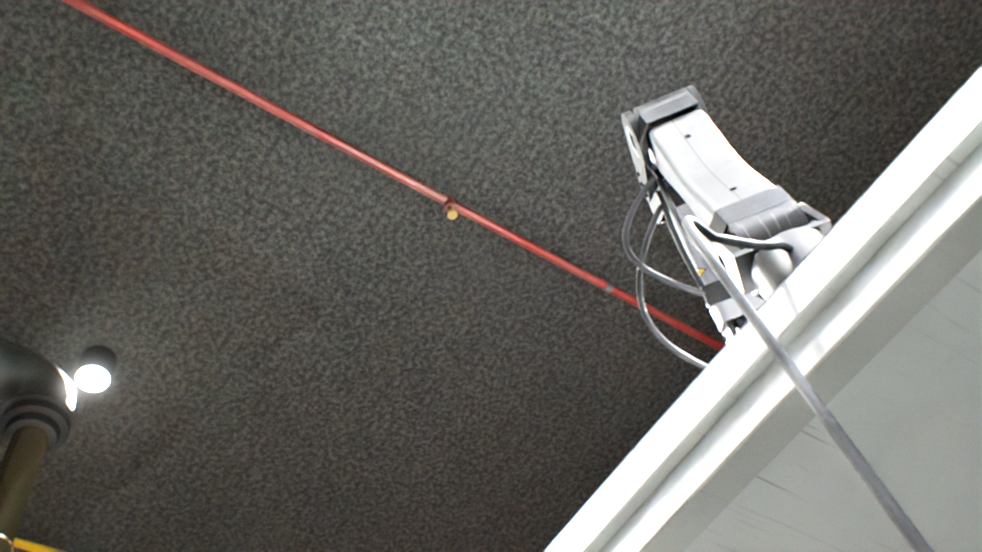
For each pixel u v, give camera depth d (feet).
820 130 9.432
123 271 9.059
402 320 9.836
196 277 9.209
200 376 9.807
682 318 10.386
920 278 1.977
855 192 9.874
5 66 7.943
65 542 10.657
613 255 9.821
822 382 2.087
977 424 2.377
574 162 9.191
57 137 8.307
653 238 9.788
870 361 2.219
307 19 8.102
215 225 8.956
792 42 8.903
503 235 9.168
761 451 2.169
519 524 11.641
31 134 8.261
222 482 10.573
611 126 9.054
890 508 1.336
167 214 8.826
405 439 10.671
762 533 2.471
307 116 8.540
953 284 2.136
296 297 9.496
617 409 10.926
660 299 10.207
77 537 10.647
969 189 1.923
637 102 8.968
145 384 9.753
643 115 3.263
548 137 9.011
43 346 9.345
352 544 11.374
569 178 9.274
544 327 10.165
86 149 8.399
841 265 2.074
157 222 8.852
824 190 9.804
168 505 10.619
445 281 9.669
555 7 8.377
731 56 8.878
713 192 2.813
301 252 9.242
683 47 8.757
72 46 7.937
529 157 9.088
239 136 8.542
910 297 1.999
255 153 8.647
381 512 11.184
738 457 2.168
